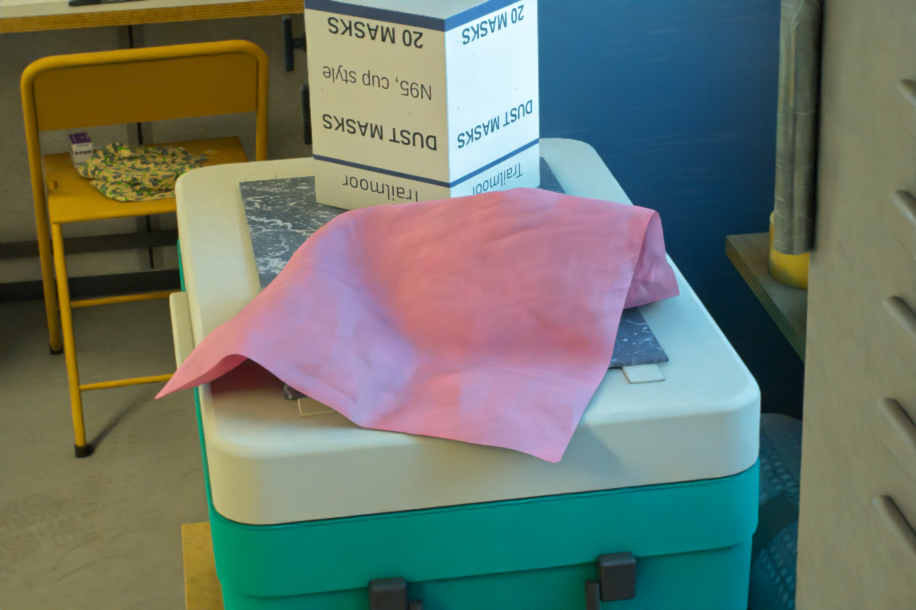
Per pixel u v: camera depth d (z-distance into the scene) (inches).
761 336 81.84
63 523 146.40
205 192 68.87
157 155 162.18
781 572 66.84
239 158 162.87
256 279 61.97
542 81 76.49
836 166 17.70
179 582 138.65
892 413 16.45
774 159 79.02
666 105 77.55
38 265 181.92
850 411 17.89
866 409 17.45
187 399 163.95
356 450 52.26
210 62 149.36
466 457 52.83
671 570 55.20
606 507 53.96
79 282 182.90
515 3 64.50
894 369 16.67
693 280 80.48
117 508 148.15
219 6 150.48
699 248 80.00
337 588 53.59
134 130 178.37
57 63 146.29
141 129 178.45
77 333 176.17
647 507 54.16
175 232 180.43
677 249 79.88
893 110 15.71
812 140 18.10
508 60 64.80
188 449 156.15
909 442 16.04
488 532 53.68
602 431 53.17
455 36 62.23
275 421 53.36
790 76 17.85
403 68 63.14
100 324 177.75
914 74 15.66
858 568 18.04
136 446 156.84
